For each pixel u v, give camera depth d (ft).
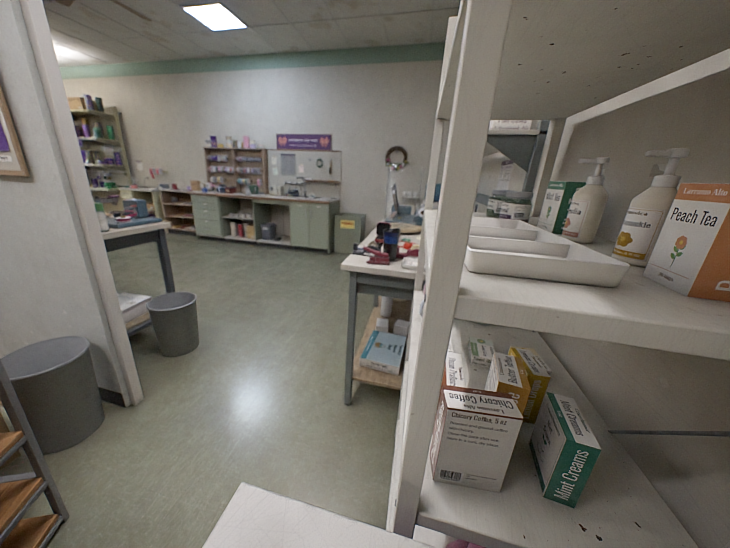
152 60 16.606
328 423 4.929
